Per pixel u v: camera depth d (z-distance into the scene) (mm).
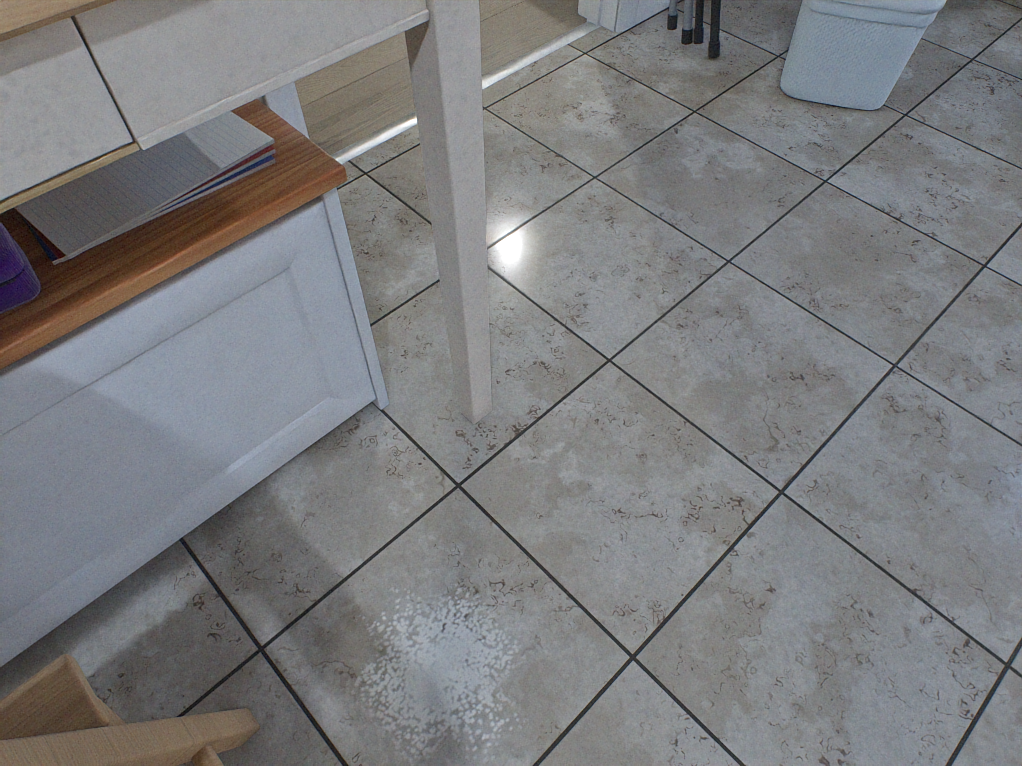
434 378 1124
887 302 1224
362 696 846
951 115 1550
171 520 894
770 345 1166
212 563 943
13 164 414
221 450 891
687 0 1633
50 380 651
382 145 1477
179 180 692
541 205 1369
